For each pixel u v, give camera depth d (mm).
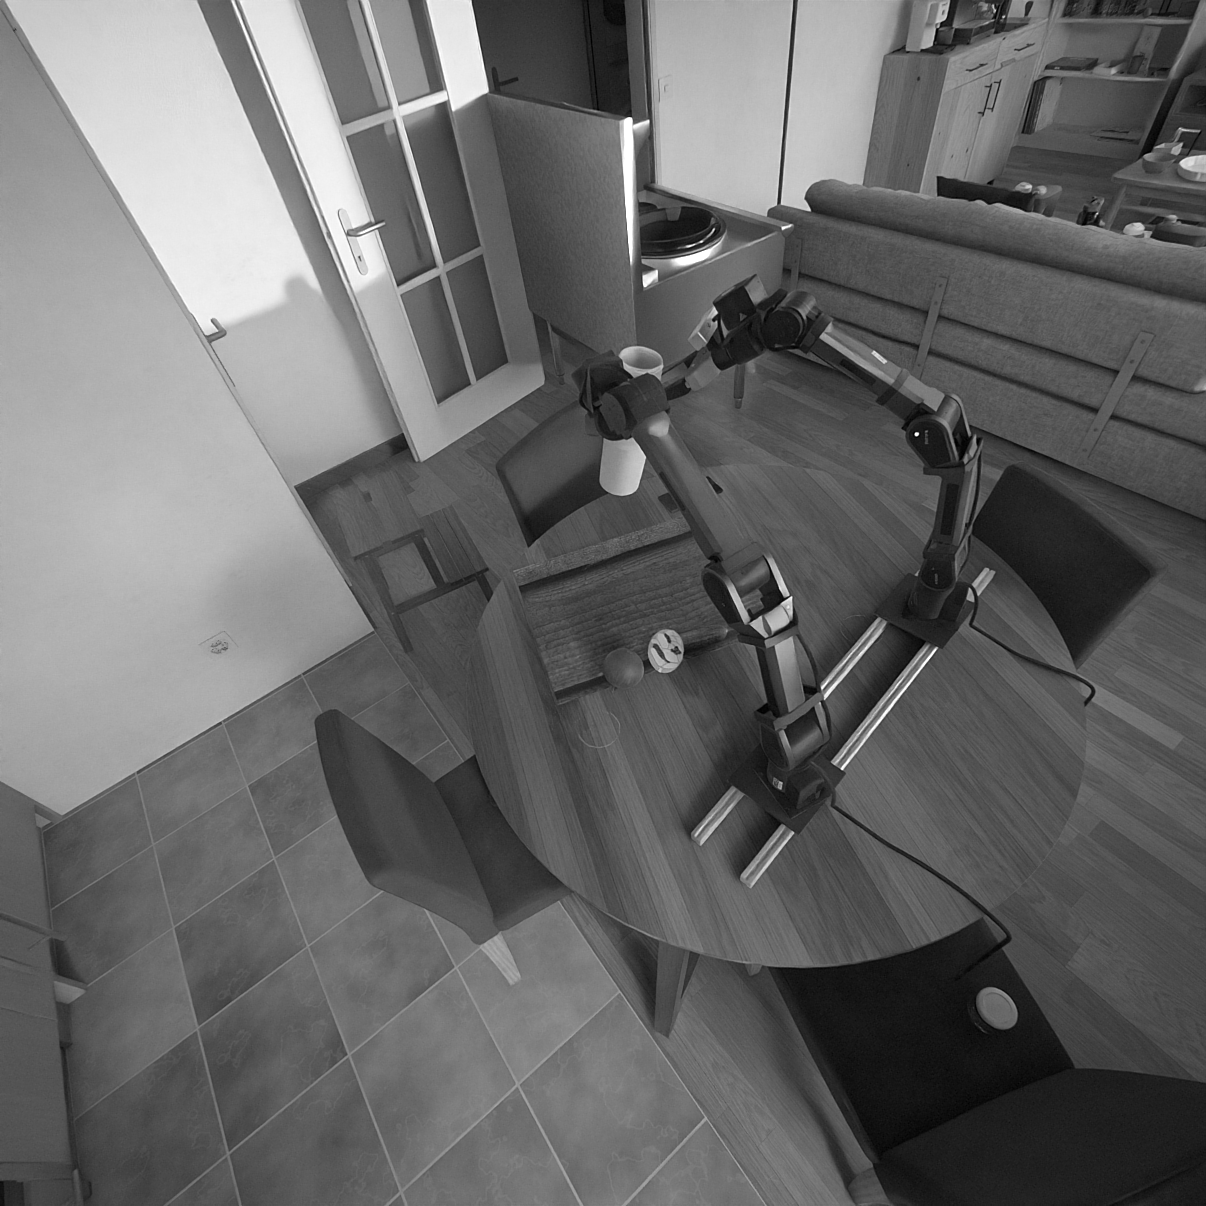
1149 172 3313
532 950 1657
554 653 1323
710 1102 1407
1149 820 1666
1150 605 2094
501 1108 1449
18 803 1937
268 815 2016
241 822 2012
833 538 1437
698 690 1221
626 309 2474
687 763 1125
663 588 1402
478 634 1388
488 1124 1433
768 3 3164
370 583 2664
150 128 2104
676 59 3040
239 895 1857
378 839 1010
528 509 1711
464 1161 1396
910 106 3803
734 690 1210
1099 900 1562
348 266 2511
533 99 2373
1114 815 1686
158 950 1784
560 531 1575
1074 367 2327
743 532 1487
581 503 1851
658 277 2556
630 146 2061
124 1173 1462
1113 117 4665
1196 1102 743
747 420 3072
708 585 863
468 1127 1434
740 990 1538
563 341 3857
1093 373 2288
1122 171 3388
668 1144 1370
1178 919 1515
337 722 1174
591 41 4296
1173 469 2237
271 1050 1586
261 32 2002
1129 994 1434
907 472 2677
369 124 2342
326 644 2385
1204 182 3169
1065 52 4691
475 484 3023
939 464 986
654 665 1252
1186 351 2041
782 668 869
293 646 2301
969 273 2442
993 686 1144
